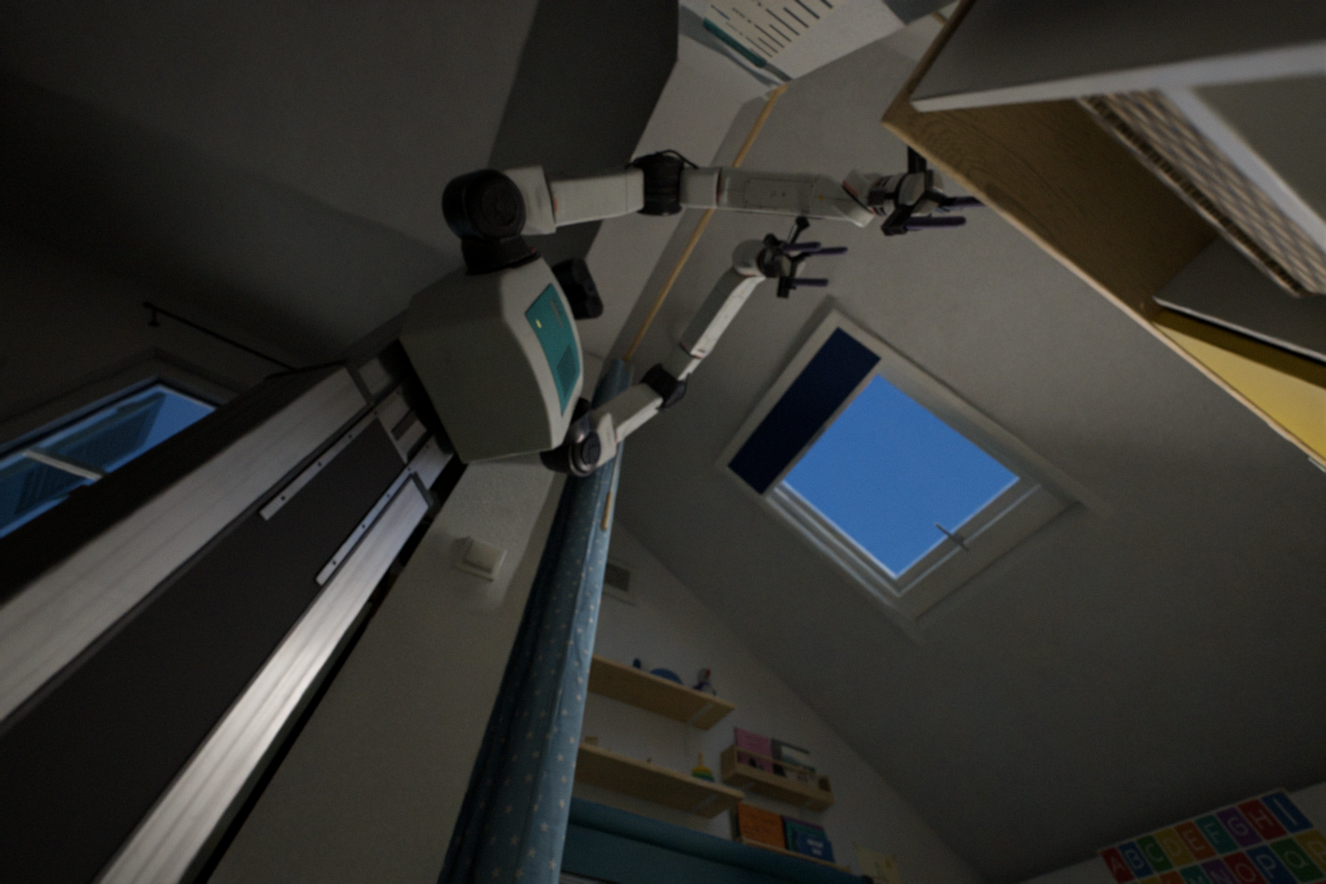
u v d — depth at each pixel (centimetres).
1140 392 150.2
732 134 190.2
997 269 160.1
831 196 87.8
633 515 259.8
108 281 214.0
